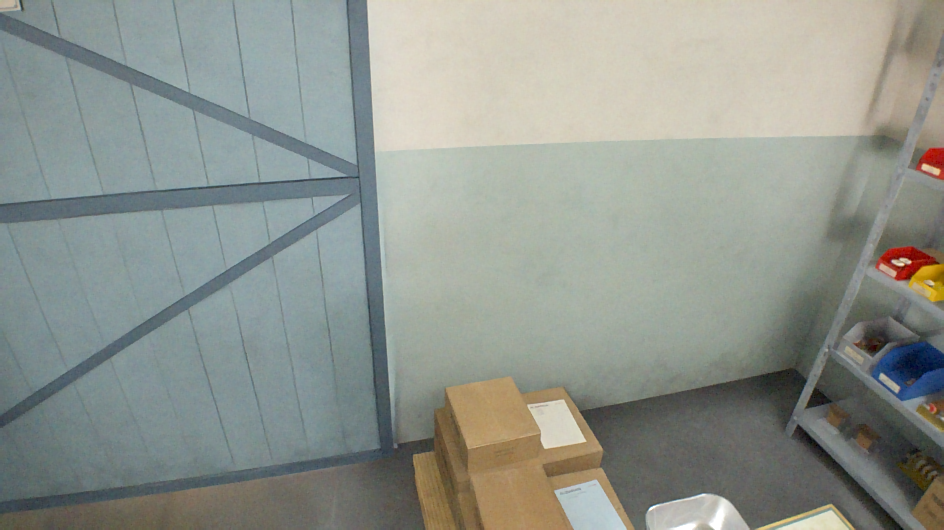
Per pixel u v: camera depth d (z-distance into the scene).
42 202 1.357
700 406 2.481
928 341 2.016
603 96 1.720
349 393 1.960
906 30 1.895
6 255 1.407
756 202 2.111
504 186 1.787
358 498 1.997
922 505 1.758
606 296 2.142
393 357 2.015
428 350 2.042
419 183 1.705
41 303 1.499
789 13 1.740
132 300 1.572
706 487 2.073
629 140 1.823
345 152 1.528
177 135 1.386
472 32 1.520
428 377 2.108
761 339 2.548
